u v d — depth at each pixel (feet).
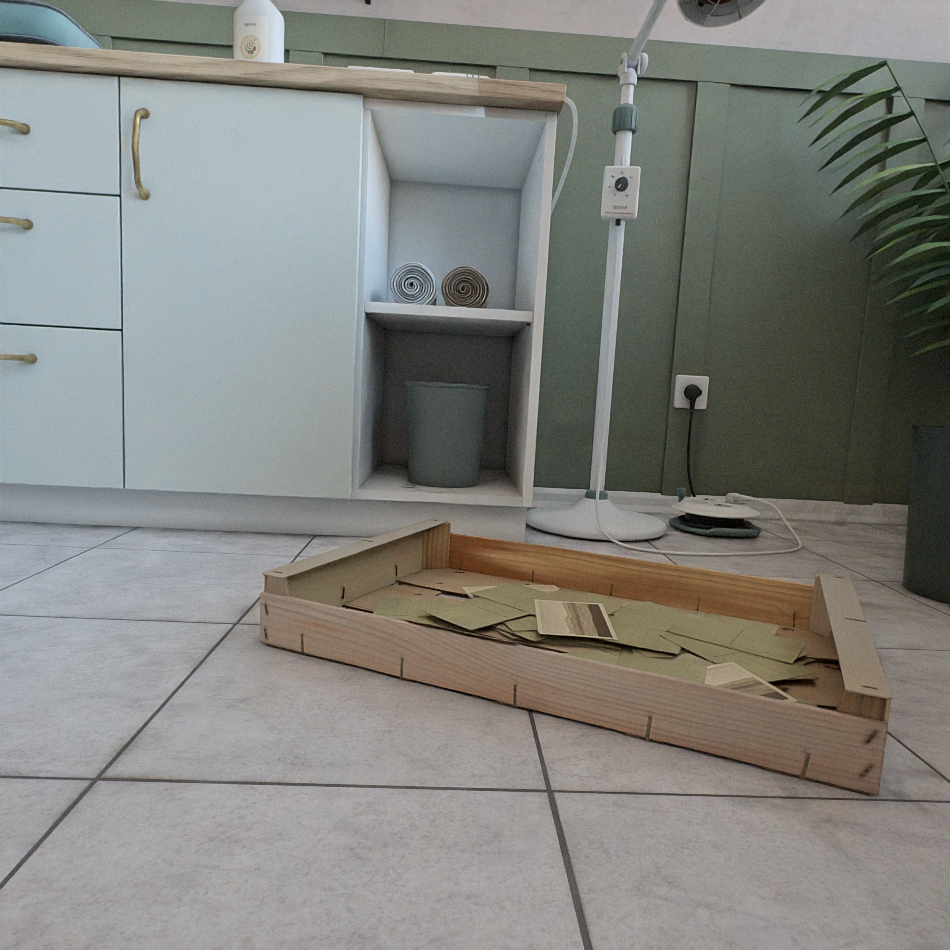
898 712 2.243
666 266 5.562
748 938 1.265
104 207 3.830
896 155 5.491
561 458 5.733
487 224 5.309
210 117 3.791
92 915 1.236
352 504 4.318
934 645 2.905
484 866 1.417
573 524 4.674
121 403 3.975
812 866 1.472
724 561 4.213
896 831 1.610
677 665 2.393
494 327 4.645
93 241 3.851
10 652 2.334
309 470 4.067
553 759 1.843
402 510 4.336
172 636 2.551
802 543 4.887
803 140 5.477
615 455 5.748
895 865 1.490
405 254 5.313
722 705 1.870
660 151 5.444
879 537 5.274
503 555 3.502
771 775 1.822
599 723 2.018
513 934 1.245
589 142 5.414
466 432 4.381
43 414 3.963
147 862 1.376
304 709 2.045
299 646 2.442
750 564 4.172
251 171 3.836
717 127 5.408
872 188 5.333
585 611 2.917
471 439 4.417
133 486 4.037
